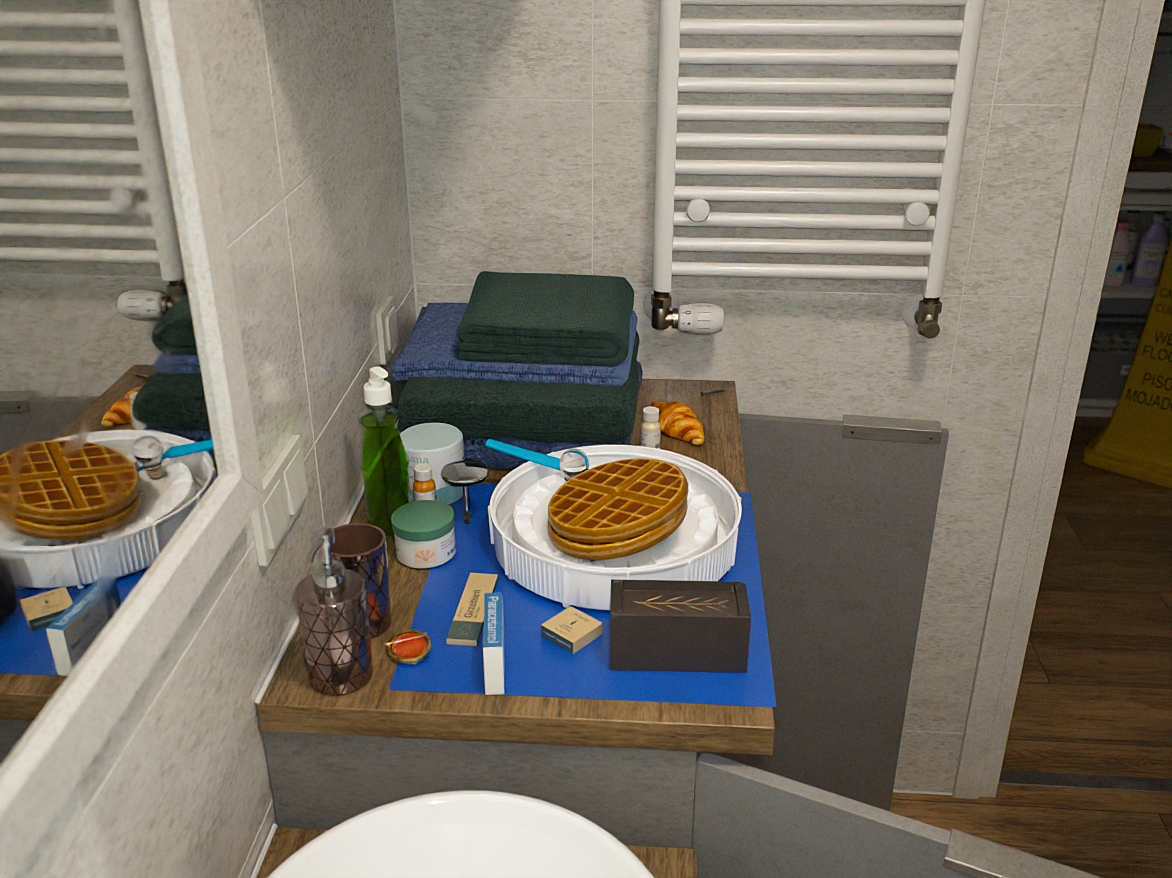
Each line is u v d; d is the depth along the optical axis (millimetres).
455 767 1233
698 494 1522
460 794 1135
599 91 1757
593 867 1085
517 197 1841
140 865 949
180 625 1013
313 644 1187
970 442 1977
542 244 1873
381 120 1668
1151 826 2254
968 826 2253
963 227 1812
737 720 1181
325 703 1206
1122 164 1747
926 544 1999
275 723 1215
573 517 1380
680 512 1372
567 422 1610
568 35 1724
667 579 1334
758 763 2281
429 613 1348
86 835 856
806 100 1742
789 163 1712
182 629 1017
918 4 1601
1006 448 1978
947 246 1750
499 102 1776
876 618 2083
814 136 1692
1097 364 3810
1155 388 3441
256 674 1211
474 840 1128
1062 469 1982
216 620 1096
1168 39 3641
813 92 1663
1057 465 1980
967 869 1082
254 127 1157
